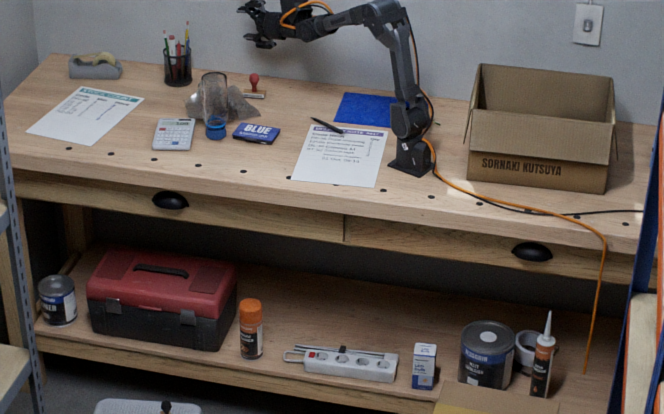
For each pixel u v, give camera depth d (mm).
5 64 3540
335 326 3641
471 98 3157
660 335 1690
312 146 3245
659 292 1838
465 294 3836
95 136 3278
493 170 3082
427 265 3813
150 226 3988
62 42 3704
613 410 2736
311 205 3072
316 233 3181
